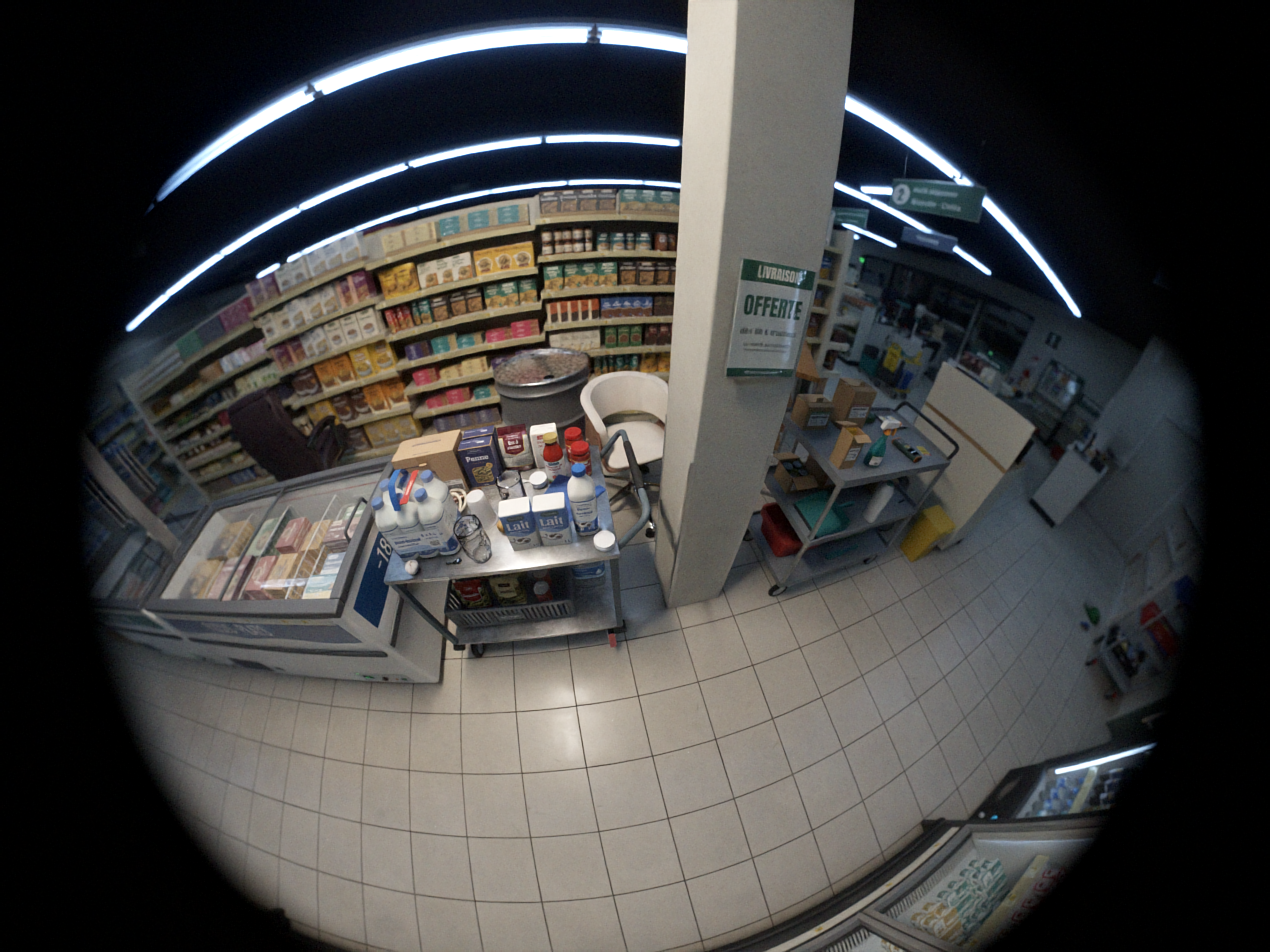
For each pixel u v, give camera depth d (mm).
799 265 611
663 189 5640
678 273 818
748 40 230
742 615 1665
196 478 1741
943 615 1536
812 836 810
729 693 1357
